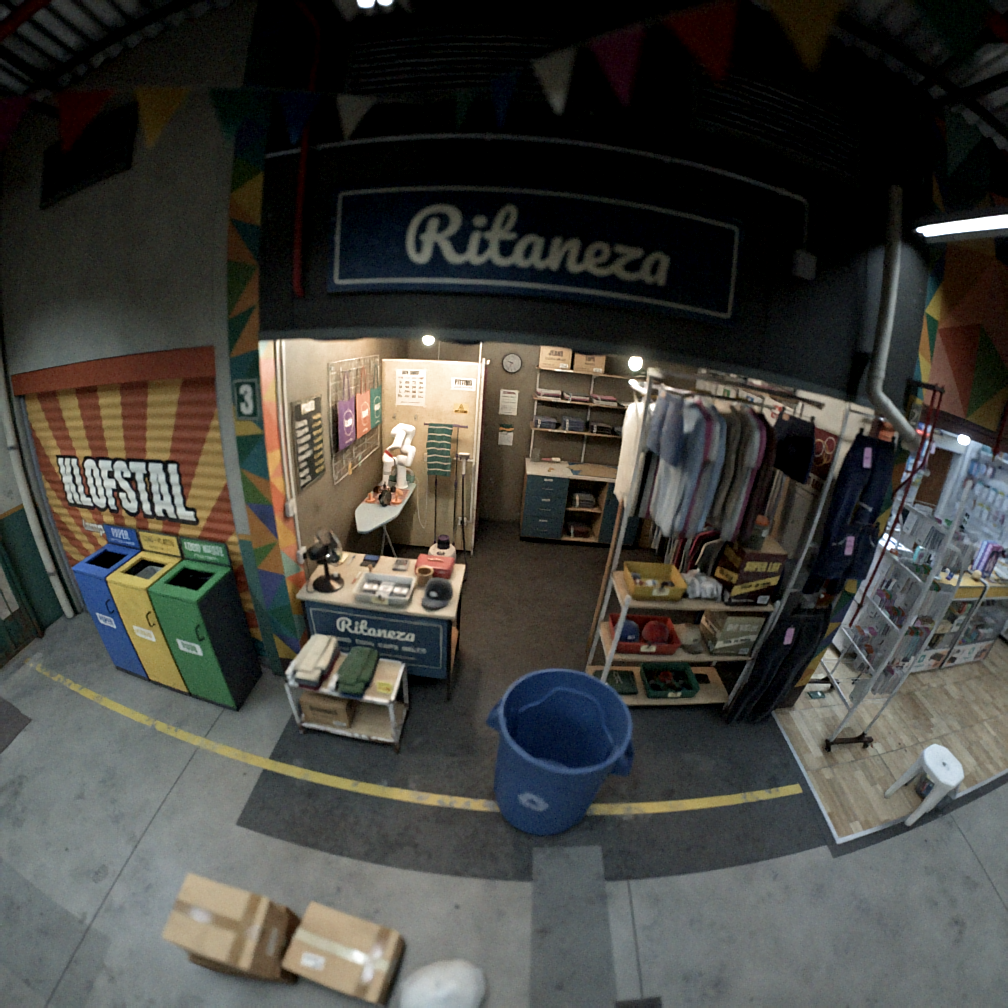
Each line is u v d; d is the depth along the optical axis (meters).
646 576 2.527
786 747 2.227
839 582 2.046
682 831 1.787
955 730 1.940
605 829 1.849
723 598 2.302
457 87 1.280
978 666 2.532
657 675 2.840
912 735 2.043
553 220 1.511
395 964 1.114
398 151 1.437
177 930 0.786
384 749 2.300
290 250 1.638
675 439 1.890
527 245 1.565
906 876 1.122
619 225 1.492
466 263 1.615
